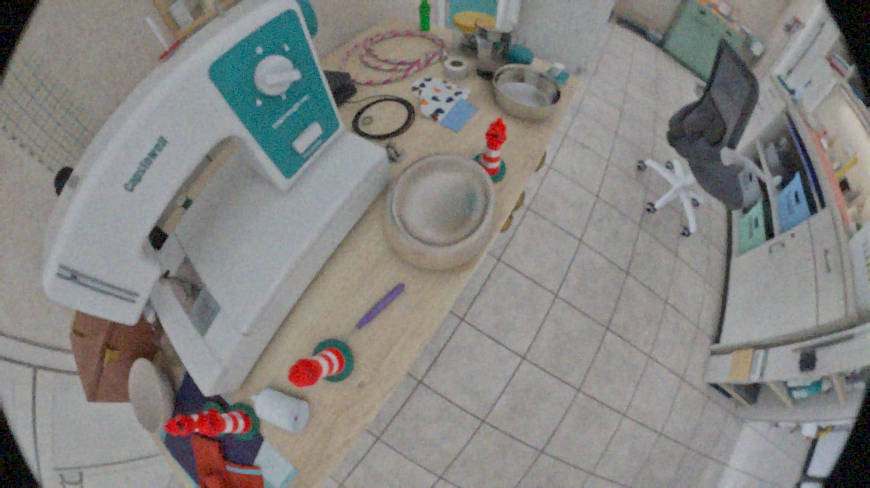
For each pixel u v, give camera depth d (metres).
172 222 0.411
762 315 0.596
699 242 1.127
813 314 0.284
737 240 0.995
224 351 0.253
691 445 0.721
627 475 0.735
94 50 0.119
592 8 1.119
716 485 0.552
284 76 0.196
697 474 0.634
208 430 0.195
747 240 0.912
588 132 1.409
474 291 1.098
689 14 1.340
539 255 1.143
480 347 1.015
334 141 0.352
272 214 0.313
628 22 2.232
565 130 1.410
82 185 0.087
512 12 1.387
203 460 0.240
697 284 1.040
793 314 0.401
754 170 0.526
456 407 0.932
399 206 0.355
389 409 0.935
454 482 0.811
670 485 0.654
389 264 0.367
